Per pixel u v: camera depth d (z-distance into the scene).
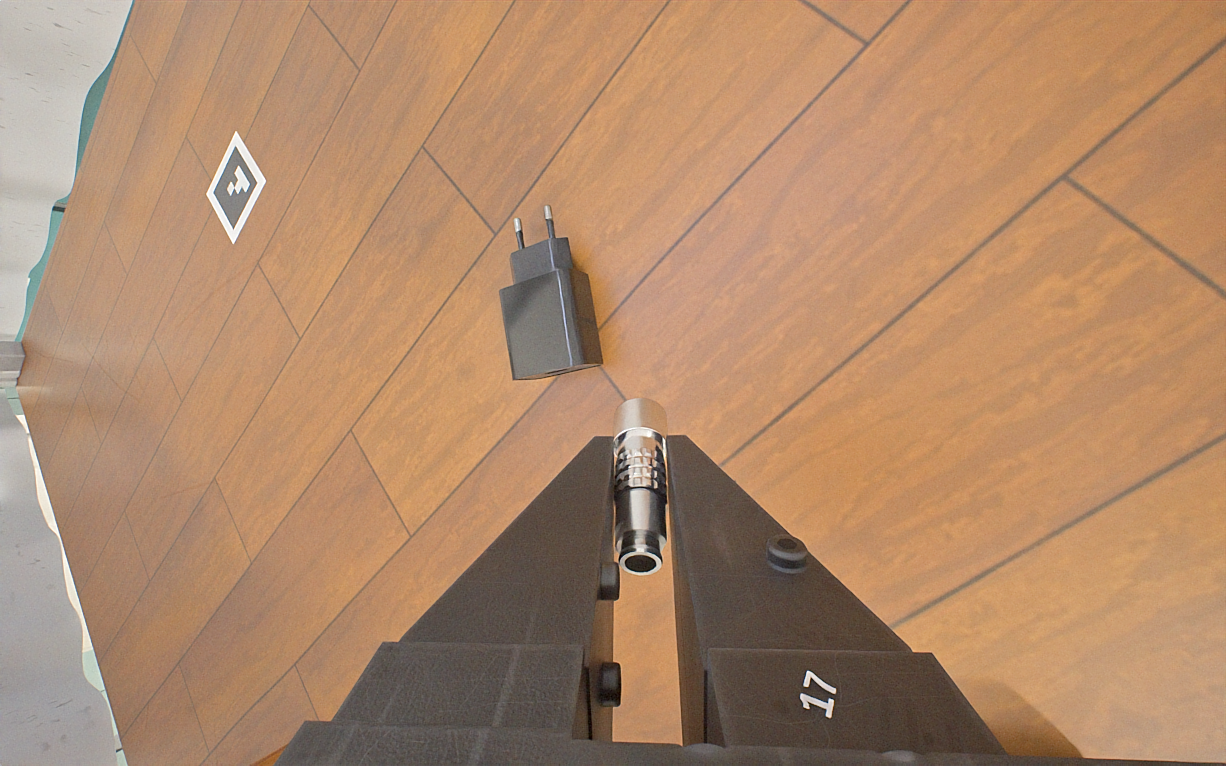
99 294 0.538
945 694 0.051
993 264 0.171
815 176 0.198
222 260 0.415
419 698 0.053
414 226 0.306
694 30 0.221
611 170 0.241
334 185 0.344
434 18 0.297
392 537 0.317
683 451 0.120
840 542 0.194
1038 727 0.166
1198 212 0.148
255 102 0.390
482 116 0.280
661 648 0.230
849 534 0.193
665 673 0.229
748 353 0.211
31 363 0.644
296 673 0.368
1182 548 0.150
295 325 0.366
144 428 0.487
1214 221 0.147
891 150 0.186
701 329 0.221
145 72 0.482
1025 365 0.167
